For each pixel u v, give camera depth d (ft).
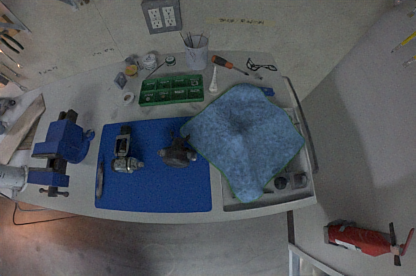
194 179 1.221
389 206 1.010
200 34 1.523
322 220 2.266
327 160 2.286
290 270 3.068
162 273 3.214
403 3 0.587
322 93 2.277
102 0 0.933
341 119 1.892
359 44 1.255
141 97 1.498
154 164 1.270
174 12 1.130
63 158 1.033
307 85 2.424
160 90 1.494
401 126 0.913
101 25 1.189
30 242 3.208
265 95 1.434
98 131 1.406
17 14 0.707
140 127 1.394
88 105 1.534
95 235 3.538
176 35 1.513
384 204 1.081
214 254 3.413
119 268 3.210
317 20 1.160
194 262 3.341
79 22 1.068
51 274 2.879
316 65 1.885
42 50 1.200
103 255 3.326
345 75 1.653
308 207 2.786
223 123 1.265
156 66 1.643
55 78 1.726
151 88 1.549
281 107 1.453
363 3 0.799
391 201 0.995
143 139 1.351
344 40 1.314
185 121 1.402
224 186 1.193
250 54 1.742
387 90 1.030
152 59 1.531
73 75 1.767
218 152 1.217
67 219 3.656
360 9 0.868
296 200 1.092
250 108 1.379
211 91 1.494
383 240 0.896
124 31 1.342
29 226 3.426
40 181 0.812
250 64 1.662
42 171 0.848
